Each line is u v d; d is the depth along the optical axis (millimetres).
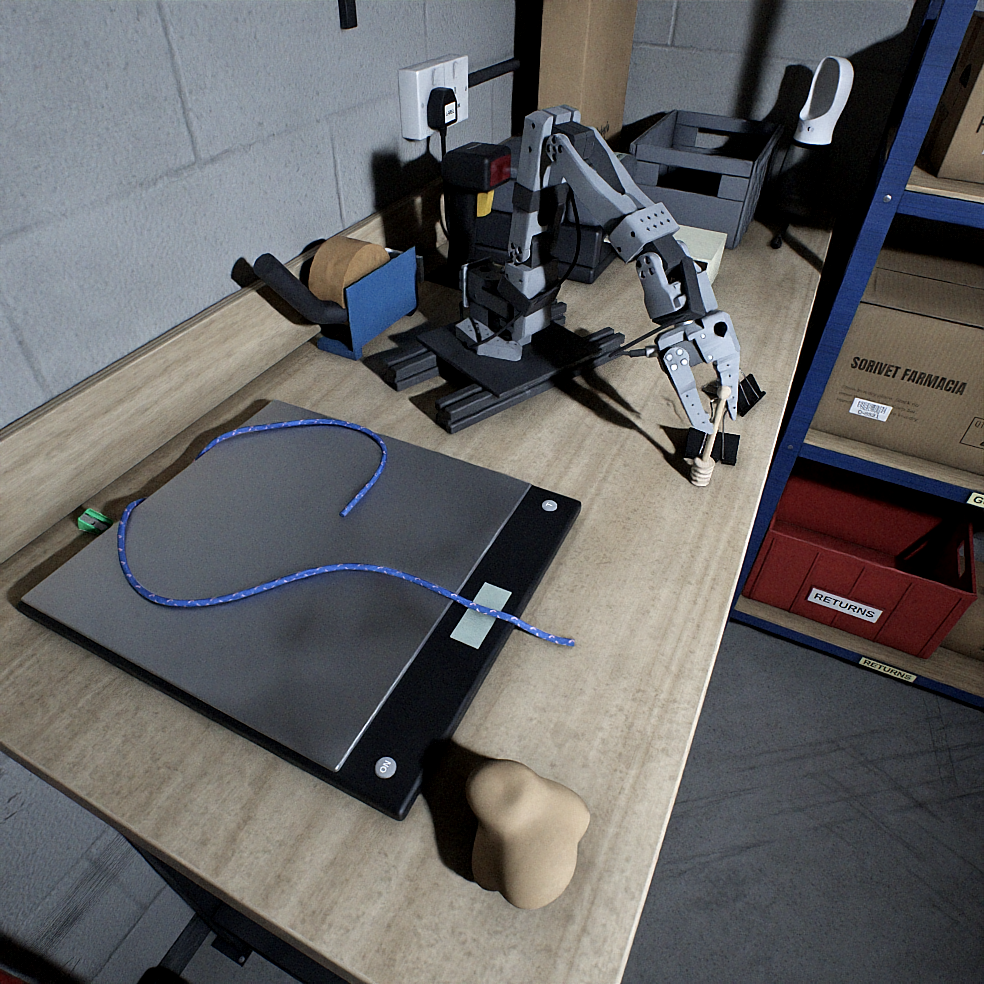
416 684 474
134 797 428
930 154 979
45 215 536
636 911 385
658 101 1302
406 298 882
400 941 372
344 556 557
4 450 544
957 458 1122
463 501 609
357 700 459
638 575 577
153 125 597
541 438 718
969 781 1354
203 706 459
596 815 426
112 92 553
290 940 387
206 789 433
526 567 558
